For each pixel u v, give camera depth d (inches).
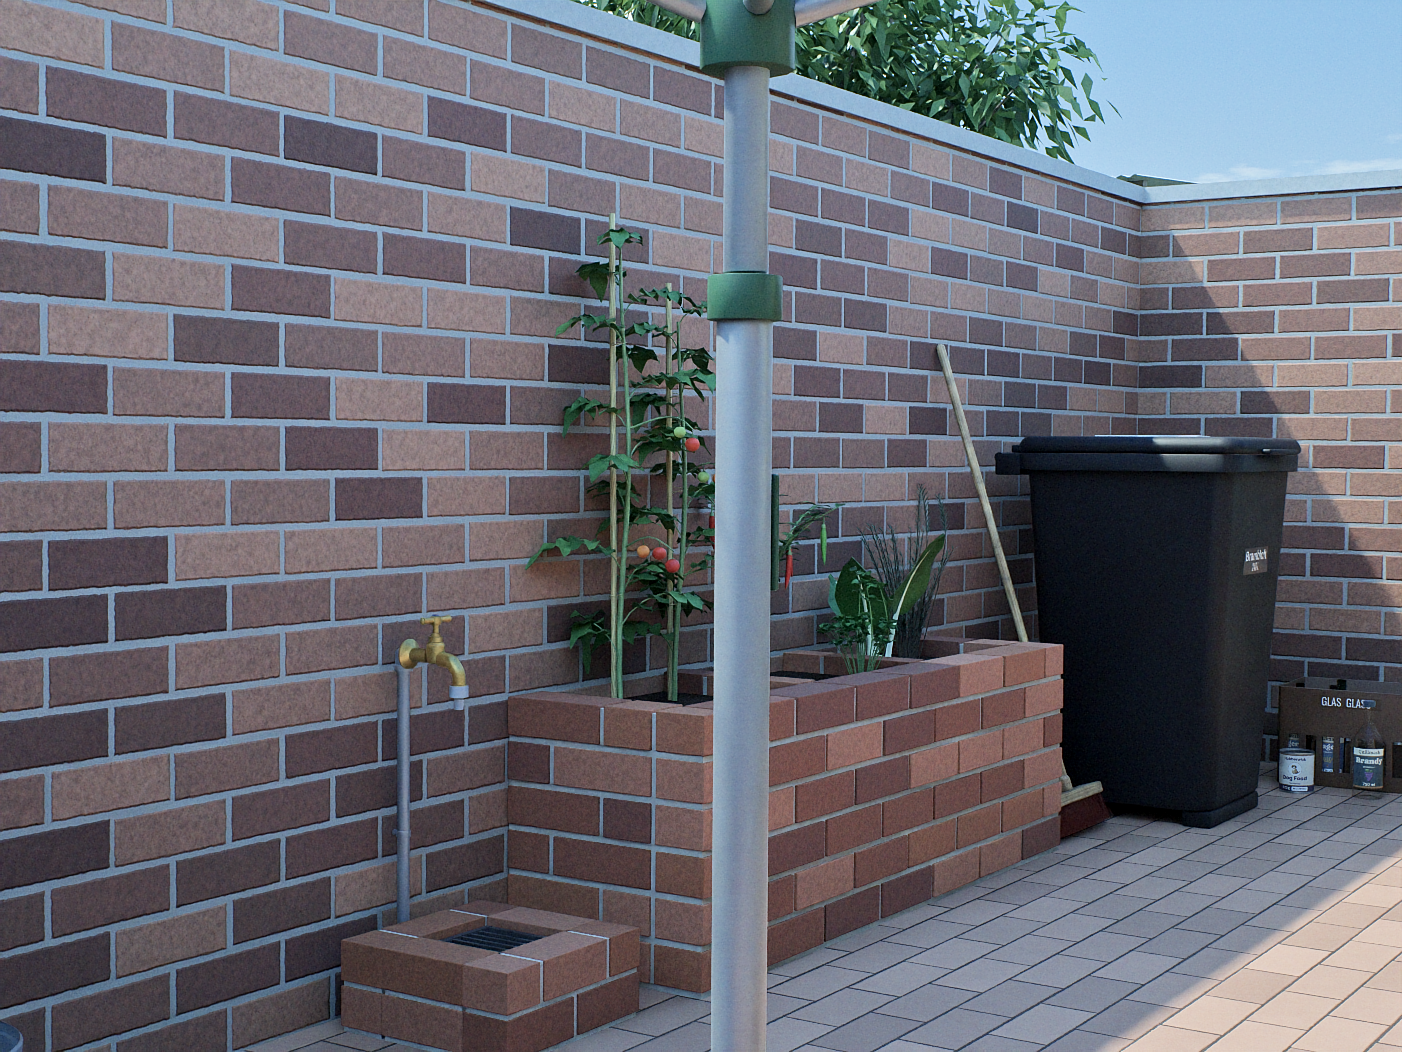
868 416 189.67
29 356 108.24
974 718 170.79
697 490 158.98
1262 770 235.89
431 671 137.17
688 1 62.95
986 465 212.42
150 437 115.54
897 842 159.07
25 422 108.15
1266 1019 131.81
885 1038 126.87
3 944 107.96
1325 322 236.21
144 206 114.65
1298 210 237.61
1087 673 203.94
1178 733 198.96
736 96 63.31
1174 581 197.75
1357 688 233.63
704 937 135.23
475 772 141.53
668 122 159.62
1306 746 229.07
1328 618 237.10
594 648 149.89
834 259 183.18
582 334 150.72
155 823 116.74
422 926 131.00
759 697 64.06
